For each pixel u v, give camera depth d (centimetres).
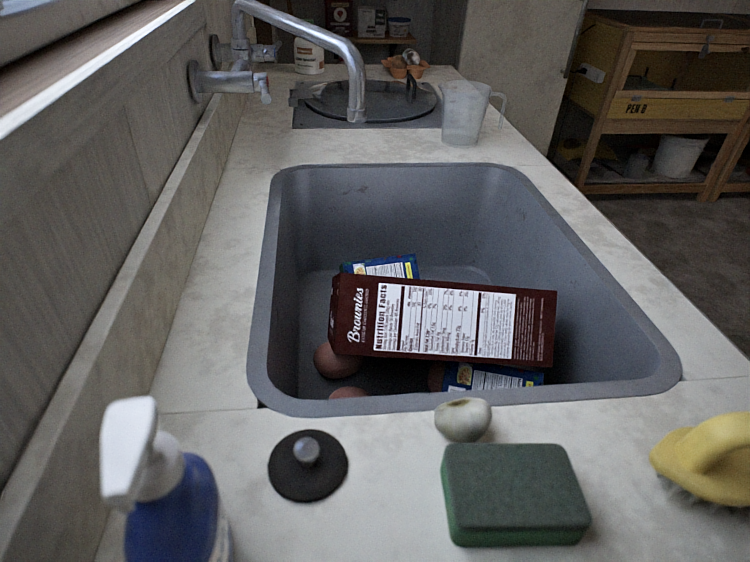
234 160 85.1
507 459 35.3
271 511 34.8
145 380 42.1
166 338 48.3
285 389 59.9
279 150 89.4
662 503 36.2
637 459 39.2
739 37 222.8
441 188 88.0
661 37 219.2
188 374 44.9
